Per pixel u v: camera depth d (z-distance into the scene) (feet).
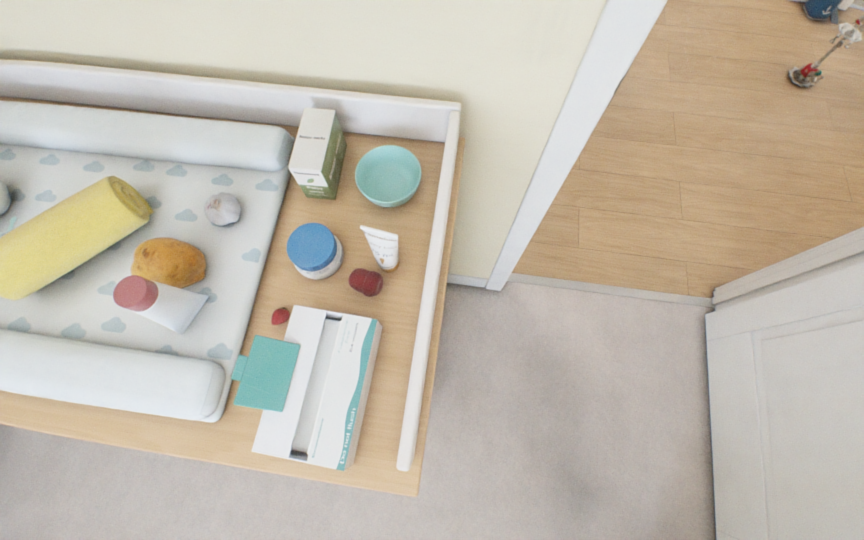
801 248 5.079
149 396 1.552
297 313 1.674
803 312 3.429
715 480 4.146
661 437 4.349
